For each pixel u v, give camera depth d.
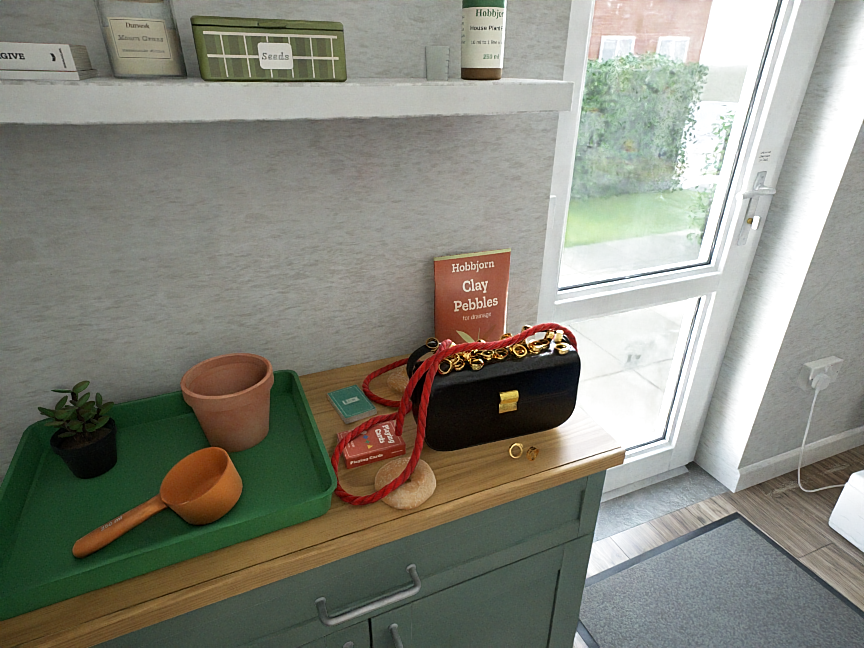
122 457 0.781
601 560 1.598
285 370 0.921
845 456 2.038
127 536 0.653
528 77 0.922
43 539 0.650
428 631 0.826
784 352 1.628
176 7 0.691
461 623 0.854
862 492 1.602
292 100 0.609
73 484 0.732
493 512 0.758
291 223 0.865
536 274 1.115
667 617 1.434
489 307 1.002
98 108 0.542
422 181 0.924
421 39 0.826
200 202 0.798
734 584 1.528
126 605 0.575
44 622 0.559
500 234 1.036
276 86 0.596
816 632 1.408
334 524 0.672
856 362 1.832
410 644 0.811
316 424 0.784
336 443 0.814
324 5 0.755
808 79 1.404
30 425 0.781
